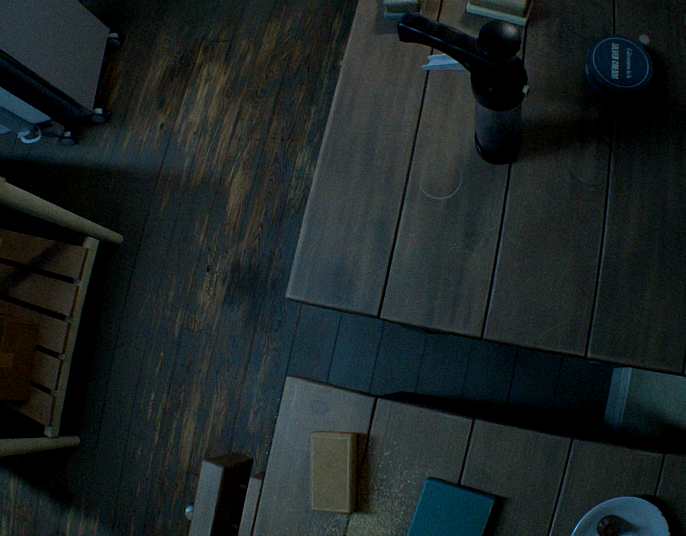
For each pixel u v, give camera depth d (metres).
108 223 1.935
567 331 0.634
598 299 0.631
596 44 0.651
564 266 0.649
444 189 0.707
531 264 0.660
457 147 0.713
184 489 1.662
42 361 1.679
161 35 2.060
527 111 0.698
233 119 1.875
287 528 0.691
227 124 1.878
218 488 0.728
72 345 1.711
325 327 1.647
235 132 1.862
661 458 0.589
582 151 0.669
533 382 1.464
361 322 1.622
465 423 0.663
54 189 2.050
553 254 0.655
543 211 0.668
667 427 0.908
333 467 0.664
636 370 1.219
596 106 0.674
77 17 1.823
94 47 1.945
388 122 0.745
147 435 1.731
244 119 1.863
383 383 1.571
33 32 1.594
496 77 0.512
